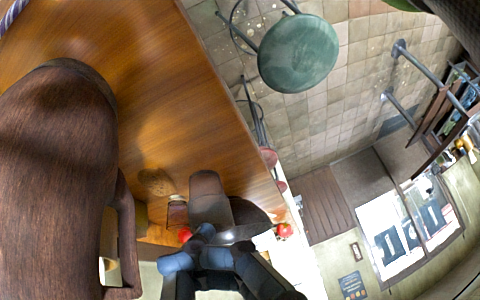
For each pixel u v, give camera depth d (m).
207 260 0.112
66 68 0.094
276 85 0.602
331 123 1.909
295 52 0.509
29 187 0.052
